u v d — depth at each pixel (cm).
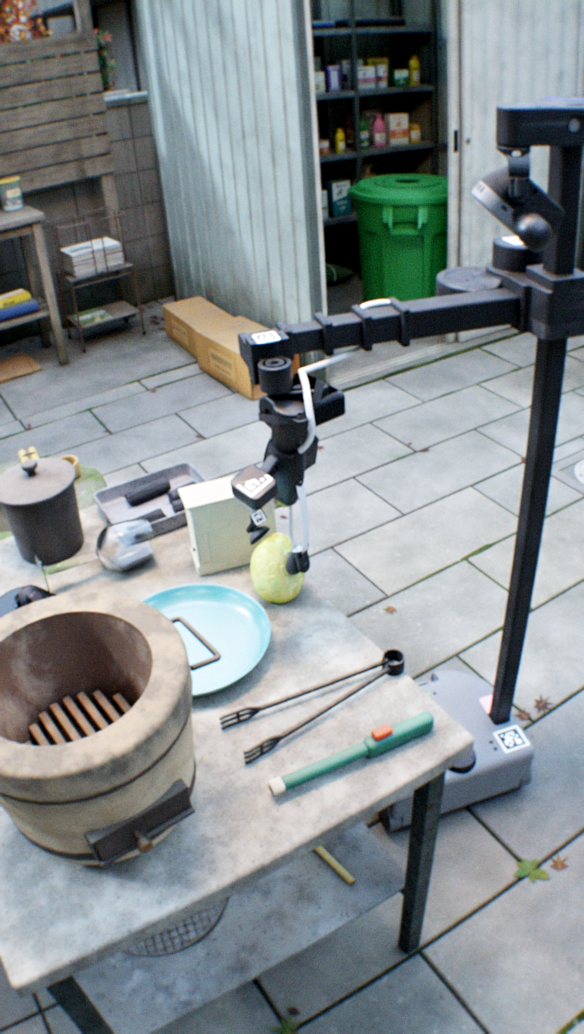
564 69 326.0
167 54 348.3
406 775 94.9
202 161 359.6
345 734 101.3
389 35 431.8
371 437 303.8
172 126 371.2
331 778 95.6
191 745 87.0
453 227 341.6
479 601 220.8
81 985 114.7
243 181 331.1
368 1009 128.9
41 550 134.6
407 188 352.9
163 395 350.2
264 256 340.2
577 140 87.9
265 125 300.1
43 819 76.4
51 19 1233.5
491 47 299.9
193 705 107.6
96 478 185.0
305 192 292.2
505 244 112.5
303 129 276.5
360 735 100.9
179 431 320.1
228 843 88.7
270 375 98.5
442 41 405.9
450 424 308.2
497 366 351.4
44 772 70.7
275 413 100.1
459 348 370.8
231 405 336.0
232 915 124.8
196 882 84.5
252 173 323.7
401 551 243.1
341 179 435.7
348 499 269.3
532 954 134.1
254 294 362.0
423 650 206.8
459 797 158.2
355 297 441.4
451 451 290.9
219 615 121.7
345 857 132.8
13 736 86.0
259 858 86.7
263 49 277.9
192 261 412.6
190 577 131.3
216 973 115.9
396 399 329.5
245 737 102.2
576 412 310.1
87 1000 88.8
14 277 413.6
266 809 92.4
